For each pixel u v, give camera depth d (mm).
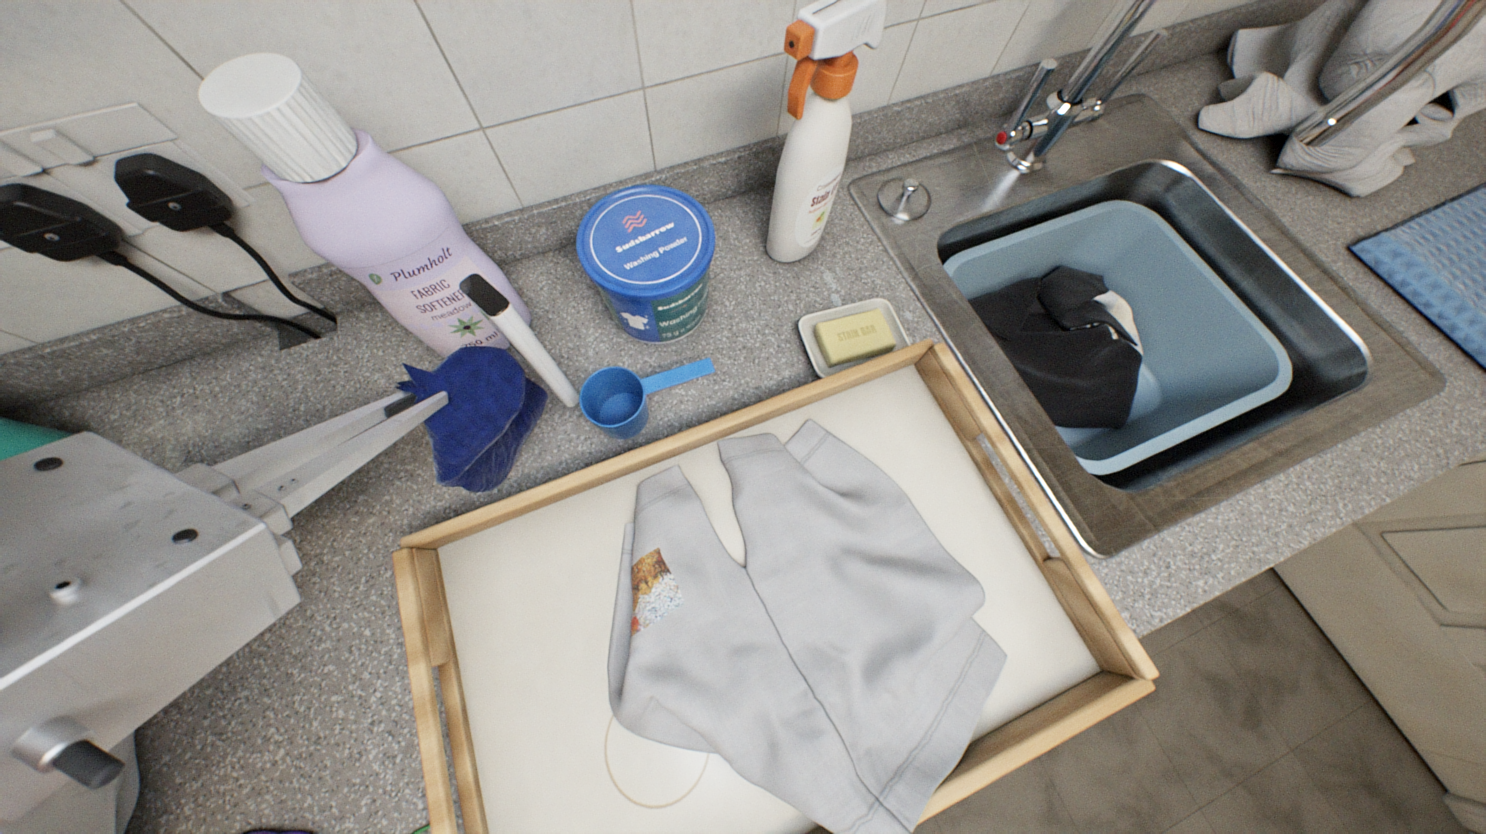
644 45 385
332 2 292
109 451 177
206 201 341
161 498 168
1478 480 896
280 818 341
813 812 302
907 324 506
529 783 328
